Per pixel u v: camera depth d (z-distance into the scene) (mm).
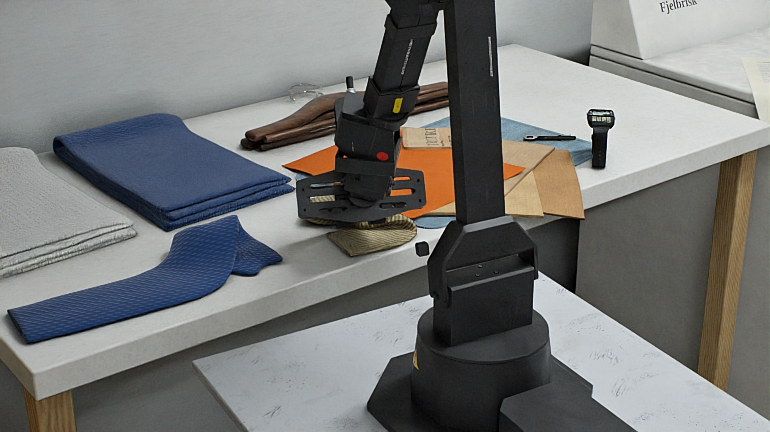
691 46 2142
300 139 1757
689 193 2060
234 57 1891
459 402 1055
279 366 1188
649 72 2069
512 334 1077
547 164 1653
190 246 1373
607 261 2275
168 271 1351
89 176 1635
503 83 2020
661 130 1792
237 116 1878
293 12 1931
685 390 1136
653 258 2172
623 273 2247
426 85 1923
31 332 1224
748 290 2006
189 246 1373
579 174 1632
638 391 1136
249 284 1338
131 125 1746
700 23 2158
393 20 1087
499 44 2235
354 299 2222
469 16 990
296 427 1088
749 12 2237
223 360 1200
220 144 1761
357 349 1217
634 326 2259
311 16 1955
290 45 1949
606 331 1244
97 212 1475
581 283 2352
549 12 2289
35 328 1231
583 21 2355
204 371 1181
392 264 1418
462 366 1041
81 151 1675
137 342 1231
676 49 2120
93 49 1740
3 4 1636
